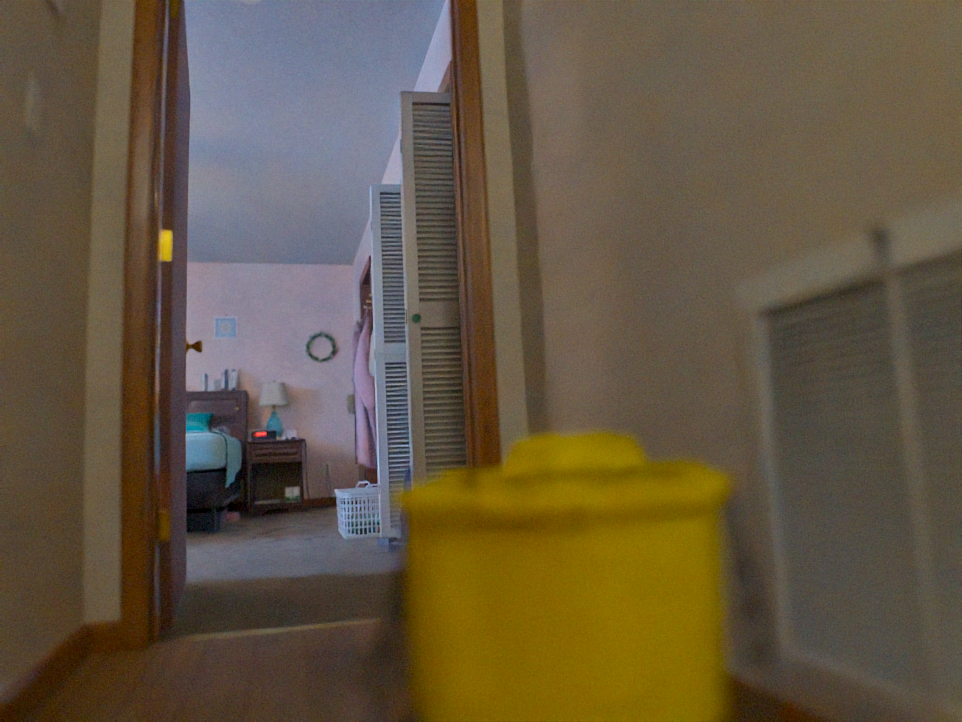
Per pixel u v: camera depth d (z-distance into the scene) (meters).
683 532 0.576
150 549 1.789
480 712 0.587
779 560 0.978
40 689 1.325
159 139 1.941
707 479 0.582
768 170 1.016
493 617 0.584
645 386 1.381
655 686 0.562
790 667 0.973
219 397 6.377
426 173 2.911
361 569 2.814
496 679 0.582
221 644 1.727
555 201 1.825
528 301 2.038
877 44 0.816
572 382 1.734
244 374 6.748
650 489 0.562
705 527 0.590
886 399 0.831
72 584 1.598
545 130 1.886
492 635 0.584
